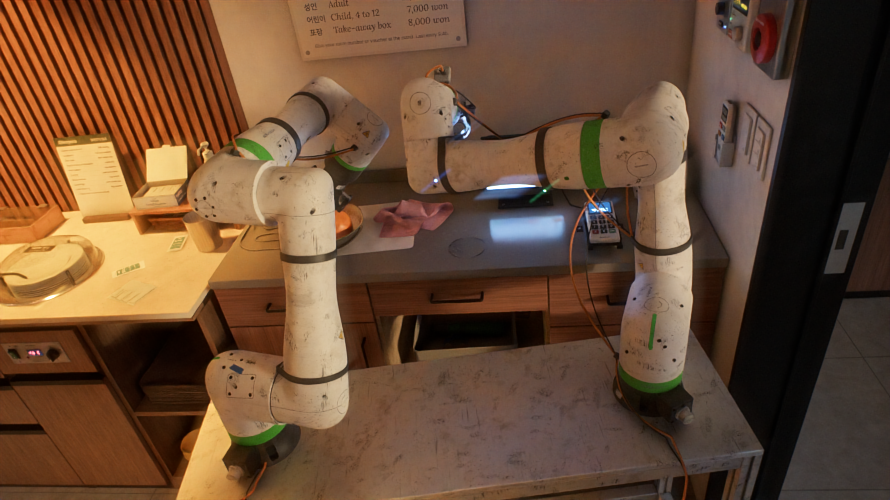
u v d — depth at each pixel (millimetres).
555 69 1842
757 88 1294
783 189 1230
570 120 1930
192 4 1817
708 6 1596
